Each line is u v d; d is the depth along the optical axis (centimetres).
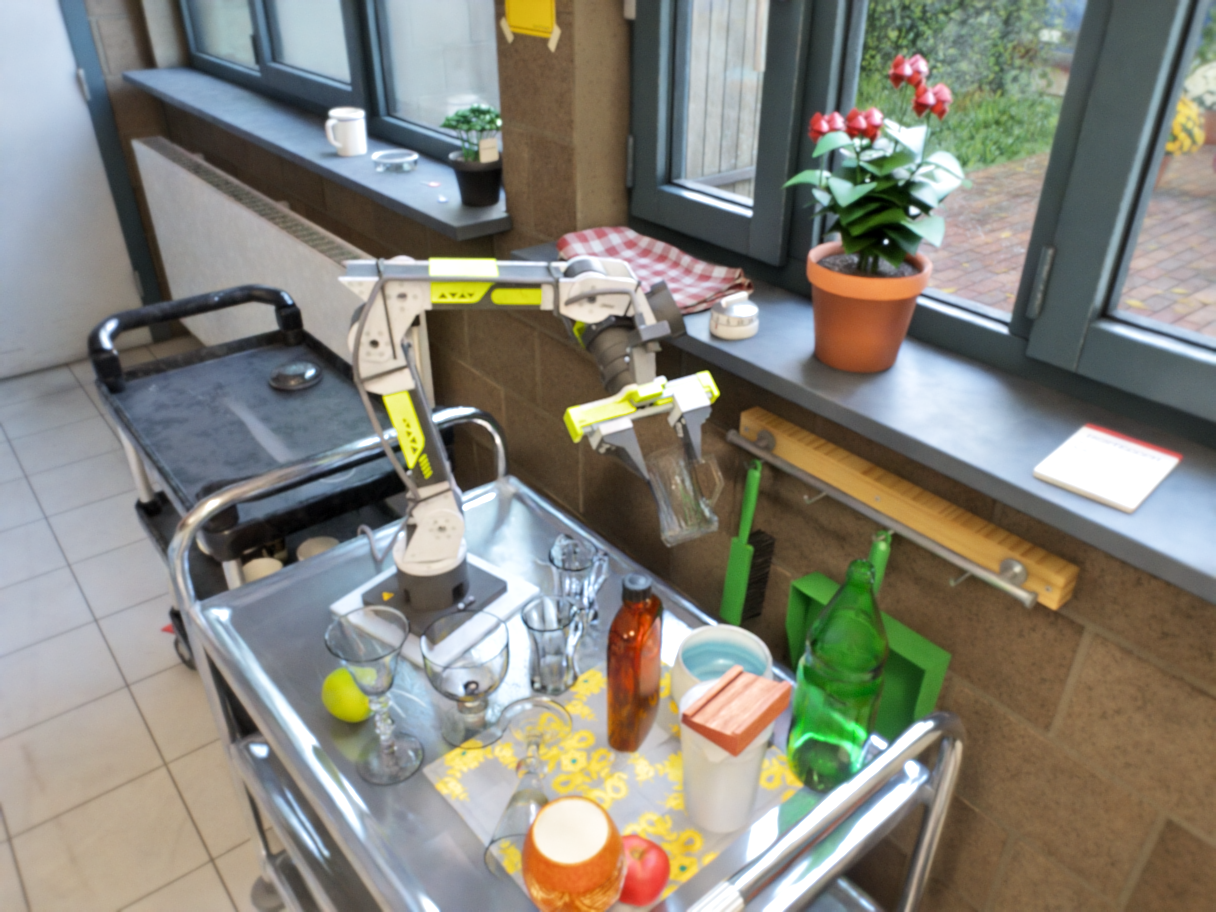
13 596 250.9
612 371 106.8
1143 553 92.2
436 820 96.5
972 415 114.7
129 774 199.9
